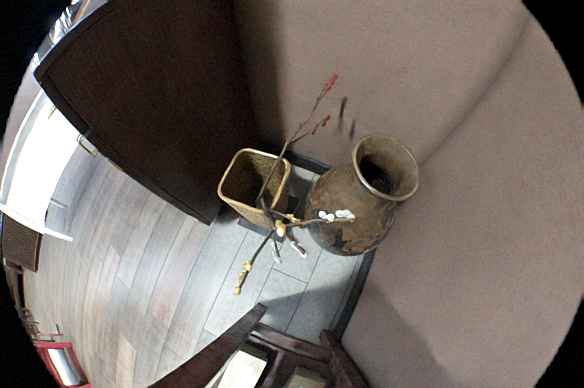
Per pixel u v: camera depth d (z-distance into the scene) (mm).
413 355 193
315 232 450
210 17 226
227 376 297
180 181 411
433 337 180
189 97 320
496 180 170
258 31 317
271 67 418
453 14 111
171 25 168
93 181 821
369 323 405
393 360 229
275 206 443
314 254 703
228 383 288
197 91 333
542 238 63
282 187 443
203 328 579
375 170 417
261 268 681
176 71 250
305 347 402
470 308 144
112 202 764
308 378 304
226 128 509
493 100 173
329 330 594
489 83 174
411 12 160
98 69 100
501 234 139
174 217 745
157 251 684
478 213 201
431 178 405
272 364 367
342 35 273
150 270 649
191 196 478
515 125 122
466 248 206
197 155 438
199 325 581
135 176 271
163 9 127
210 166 514
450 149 336
